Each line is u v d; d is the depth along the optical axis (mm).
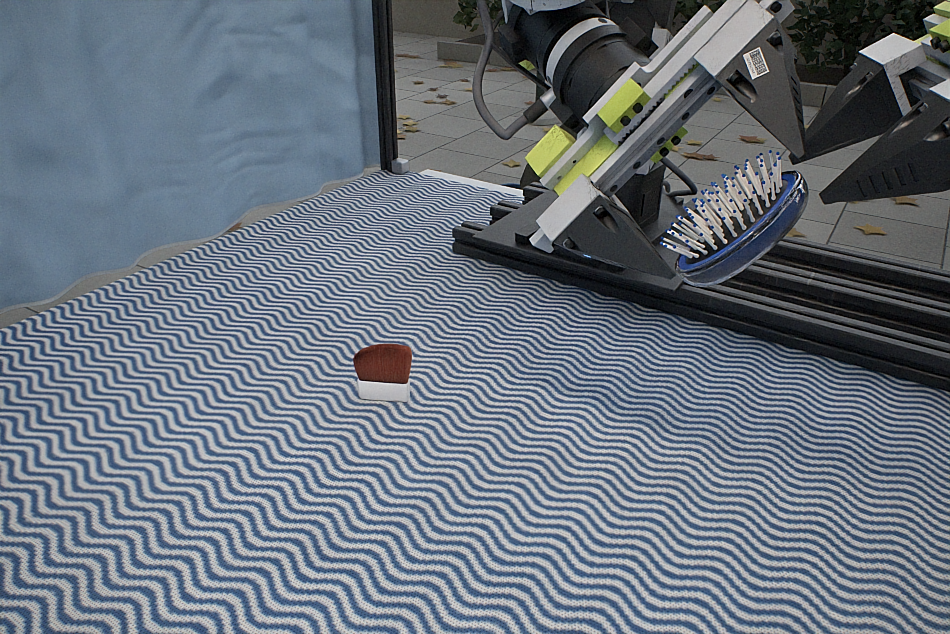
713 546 477
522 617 429
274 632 419
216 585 447
